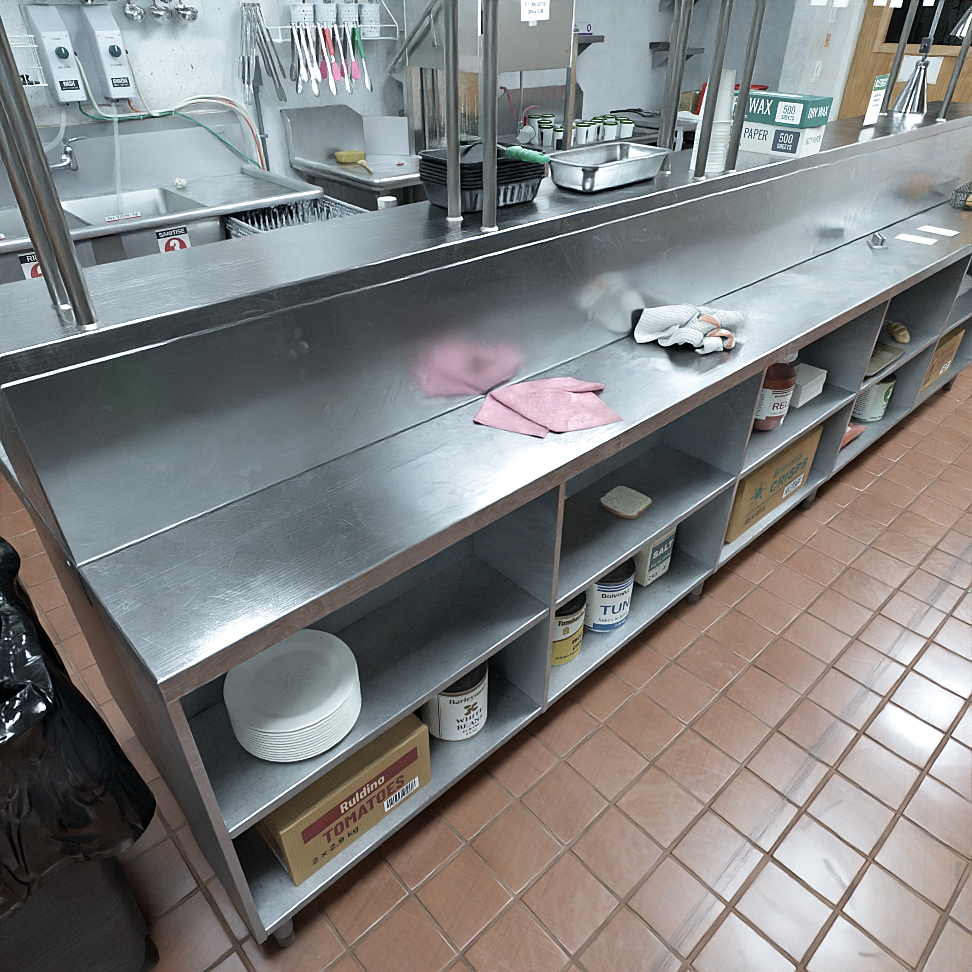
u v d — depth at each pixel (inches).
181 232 108.78
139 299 39.80
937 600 90.88
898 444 123.06
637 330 69.39
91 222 121.00
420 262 48.32
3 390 34.33
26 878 39.79
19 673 38.90
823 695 78.25
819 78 181.92
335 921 58.71
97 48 112.51
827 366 96.13
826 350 95.38
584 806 67.26
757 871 62.43
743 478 84.14
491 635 57.98
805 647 84.07
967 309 120.73
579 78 189.73
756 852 63.80
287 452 47.43
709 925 58.69
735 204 72.92
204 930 58.09
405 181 129.88
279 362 44.12
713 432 77.64
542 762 71.13
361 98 150.26
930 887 61.34
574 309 62.04
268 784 46.84
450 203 53.91
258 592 39.12
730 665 81.71
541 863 62.82
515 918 59.03
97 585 39.48
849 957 56.80
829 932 58.31
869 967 56.23
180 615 37.62
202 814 44.51
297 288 42.79
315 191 119.37
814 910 59.76
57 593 90.62
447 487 47.67
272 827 51.59
